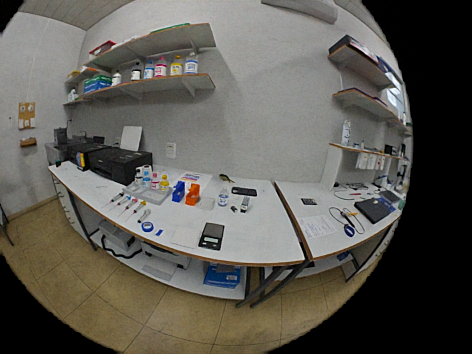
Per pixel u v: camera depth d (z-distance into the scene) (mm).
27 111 760
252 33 733
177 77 670
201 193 725
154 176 693
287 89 745
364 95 312
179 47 863
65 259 502
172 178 900
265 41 718
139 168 818
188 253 337
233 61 827
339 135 636
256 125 859
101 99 1136
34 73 717
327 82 609
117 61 1013
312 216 420
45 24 488
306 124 737
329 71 578
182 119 1010
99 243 728
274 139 834
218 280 507
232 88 866
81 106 1416
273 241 348
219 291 478
